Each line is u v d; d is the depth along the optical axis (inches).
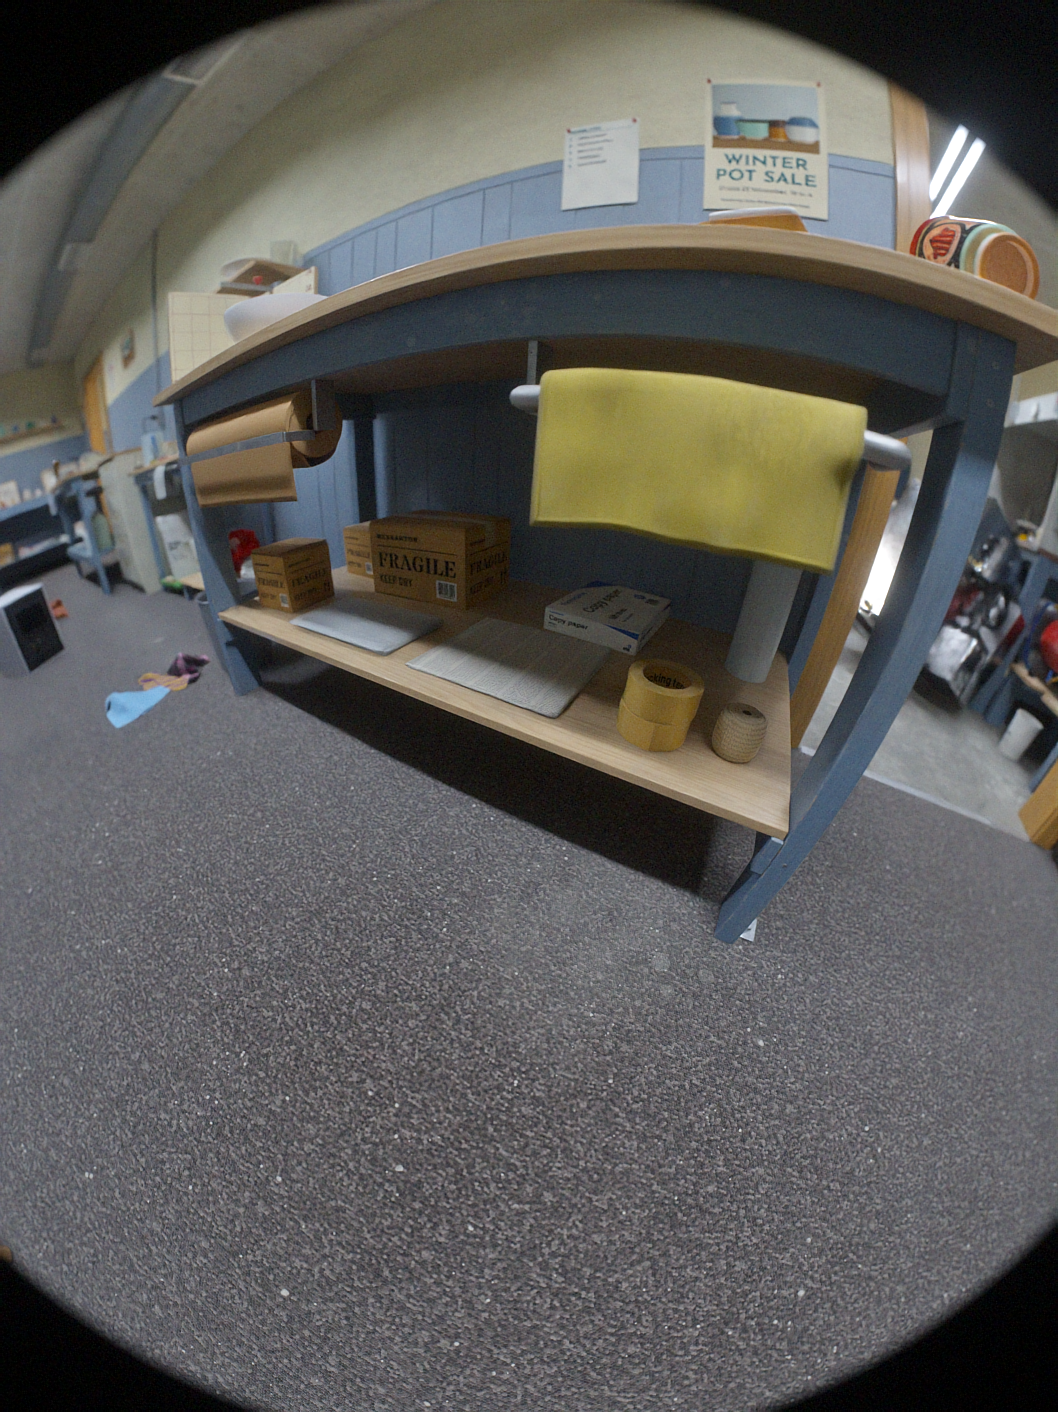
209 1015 18.22
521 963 23.59
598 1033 19.98
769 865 19.96
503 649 32.84
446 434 45.31
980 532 38.57
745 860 30.07
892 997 19.20
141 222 37.83
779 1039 18.58
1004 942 19.97
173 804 31.32
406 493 52.59
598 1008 21.24
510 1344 6.41
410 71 15.55
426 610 39.70
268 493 25.00
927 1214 7.27
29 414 90.58
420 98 18.55
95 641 59.76
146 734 38.87
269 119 22.43
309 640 33.83
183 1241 7.62
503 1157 14.38
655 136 16.38
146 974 19.12
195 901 24.30
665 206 21.11
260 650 50.85
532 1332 6.94
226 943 22.28
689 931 25.30
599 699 27.93
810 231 17.02
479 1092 17.16
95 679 48.36
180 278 48.83
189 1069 15.30
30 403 88.45
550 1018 20.76
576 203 23.79
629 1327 6.84
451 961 23.46
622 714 24.30
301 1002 20.14
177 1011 17.85
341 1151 13.76
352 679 49.87
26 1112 9.07
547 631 36.62
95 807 29.45
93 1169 8.62
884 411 13.91
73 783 31.34
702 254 8.23
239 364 20.81
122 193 25.95
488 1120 15.95
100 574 81.00
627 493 14.07
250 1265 7.78
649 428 12.38
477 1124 15.75
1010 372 5.47
